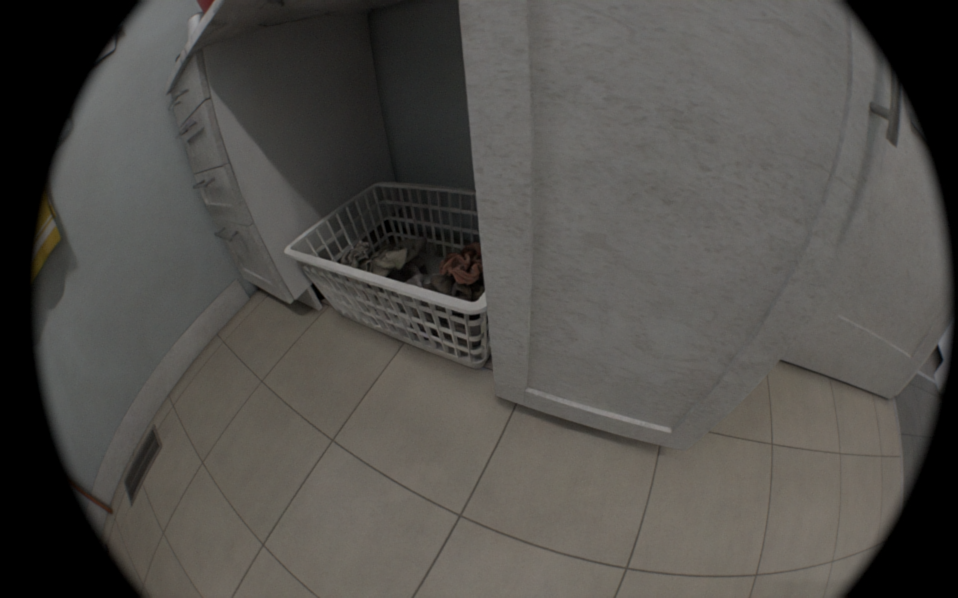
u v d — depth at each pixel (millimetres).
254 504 453
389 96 837
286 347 802
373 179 973
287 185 673
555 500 497
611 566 384
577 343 388
